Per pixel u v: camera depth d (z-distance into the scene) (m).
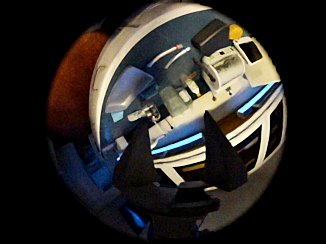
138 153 0.061
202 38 0.064
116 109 0.243
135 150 0.057
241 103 0.386
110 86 0.141
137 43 0.068
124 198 0.799
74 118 0.432
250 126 0.196
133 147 0.056
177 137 0.784
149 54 0.119
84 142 1.231
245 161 0.264
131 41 0.055
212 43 0.070
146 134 0.081
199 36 0.064
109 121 0.324
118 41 0.074
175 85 0.442
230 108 0.468
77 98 0.332
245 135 0.221
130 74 0.156
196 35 0.065
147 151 0.077
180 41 0.096
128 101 0.270
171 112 0.717
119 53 0.069
